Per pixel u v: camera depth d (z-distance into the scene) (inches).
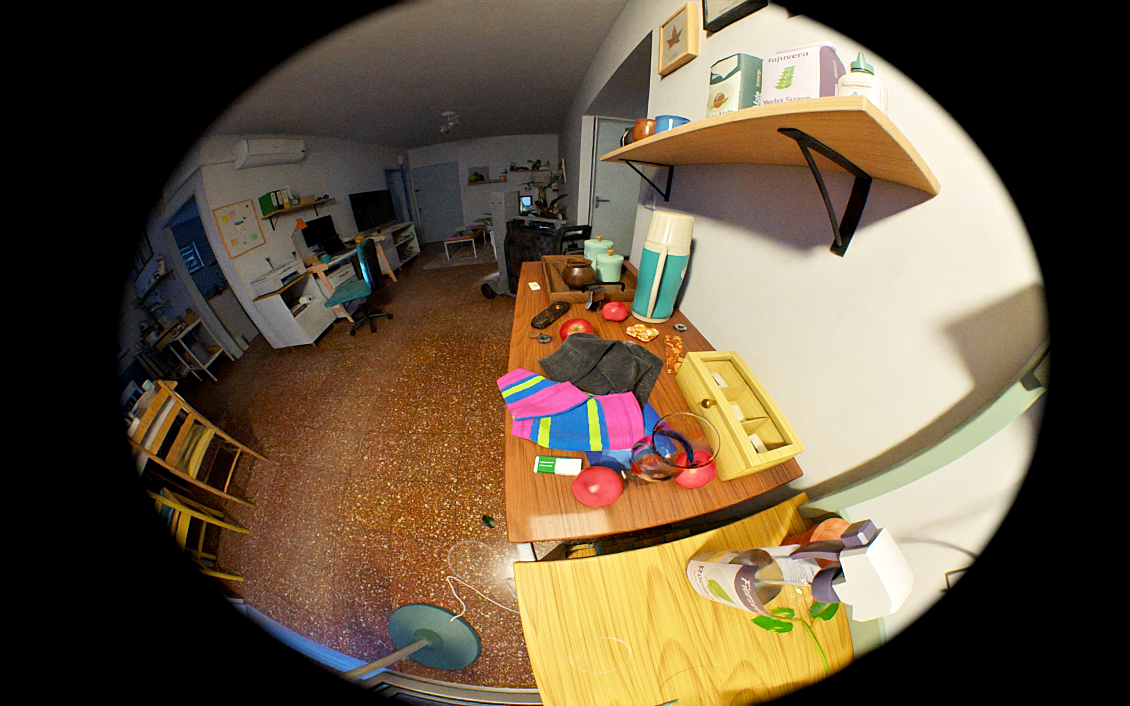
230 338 49.28
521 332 21.04
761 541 8.09
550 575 7.43
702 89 10.68
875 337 7.32
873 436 7.06
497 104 63.37
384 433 42.29
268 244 43.01
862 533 2.00
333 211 72.57
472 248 152.76
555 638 4.52
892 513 4.45
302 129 26.70
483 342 68.88
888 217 4.97
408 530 27.21
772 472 10.85
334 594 12.00
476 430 45.79
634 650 3.86
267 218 38.10
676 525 27.44
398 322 77.00
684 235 16.59
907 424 5.37
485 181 148.58
